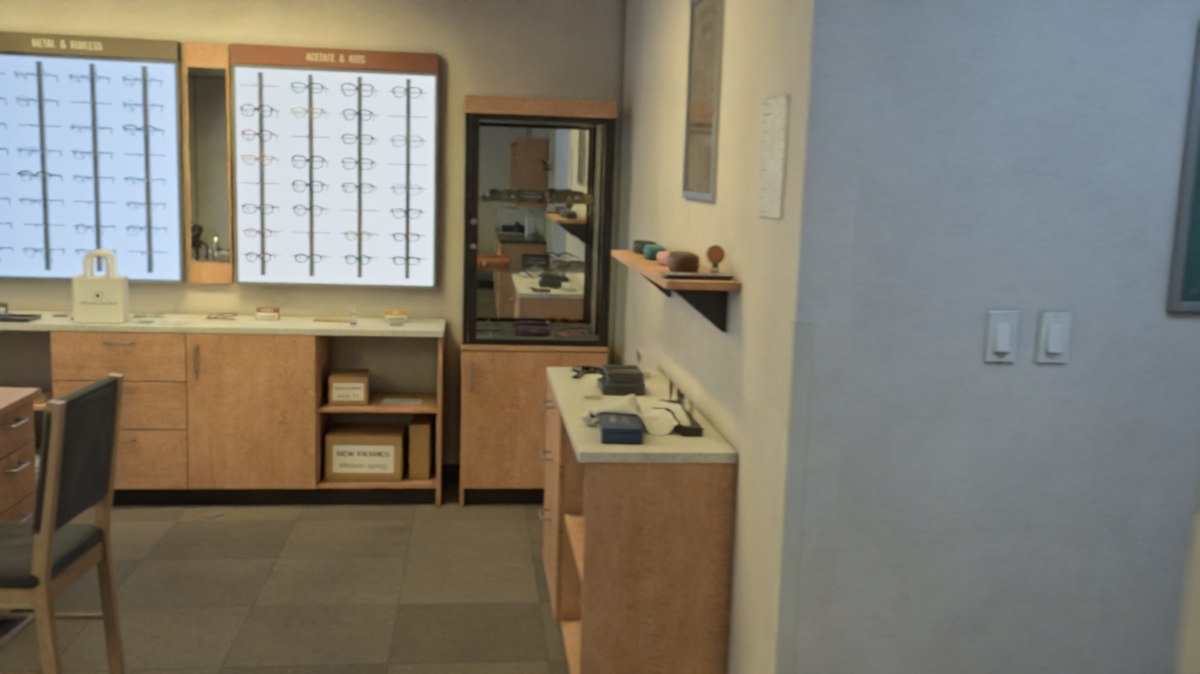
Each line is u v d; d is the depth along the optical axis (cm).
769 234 272.4
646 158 468.4
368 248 537.4
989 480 260.0
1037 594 265.4
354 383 518.3
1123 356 259.2
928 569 261.5
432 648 369.9
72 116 514.6
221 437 507.2
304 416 509.9
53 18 513.7
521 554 463.4
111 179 520.2
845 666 262.7
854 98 243.8
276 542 469.0
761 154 279.5
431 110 531.4
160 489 514.4
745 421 293.0
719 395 324.0
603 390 371.4
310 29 526.3
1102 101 250.0
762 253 278.7
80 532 324.7
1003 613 265.2
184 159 528.4
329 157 529.4
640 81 489.0
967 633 264.9
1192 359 261.2
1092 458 262.0
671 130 410.1
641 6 489.8
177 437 505.1
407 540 476.4
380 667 354.7
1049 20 246.1
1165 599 269.2
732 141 313.1
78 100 513.9
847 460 255.5
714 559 304.1
